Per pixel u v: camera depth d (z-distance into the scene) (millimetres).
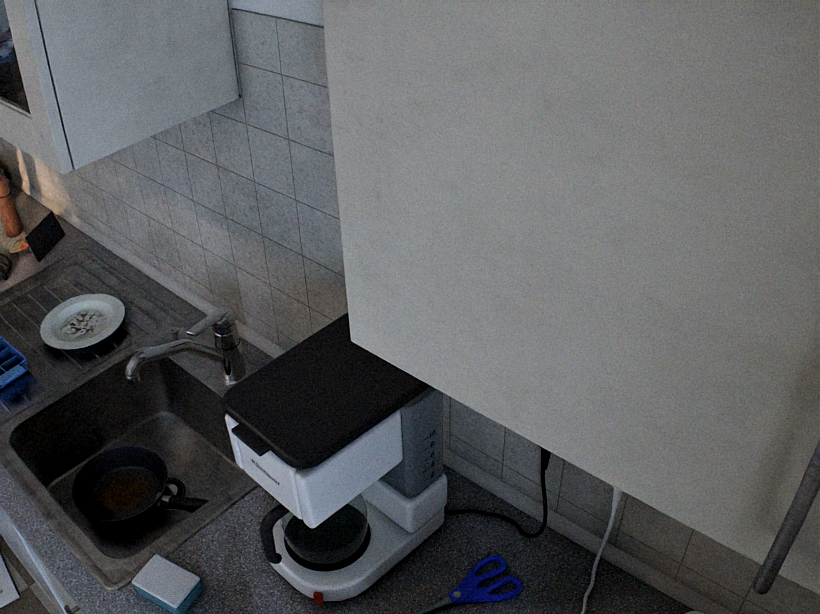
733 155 398
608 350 525
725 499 511
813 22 334
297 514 983
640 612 1067
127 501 1477
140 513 1404
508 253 548
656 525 1059
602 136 451
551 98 463
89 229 1987
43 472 1496
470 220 559
